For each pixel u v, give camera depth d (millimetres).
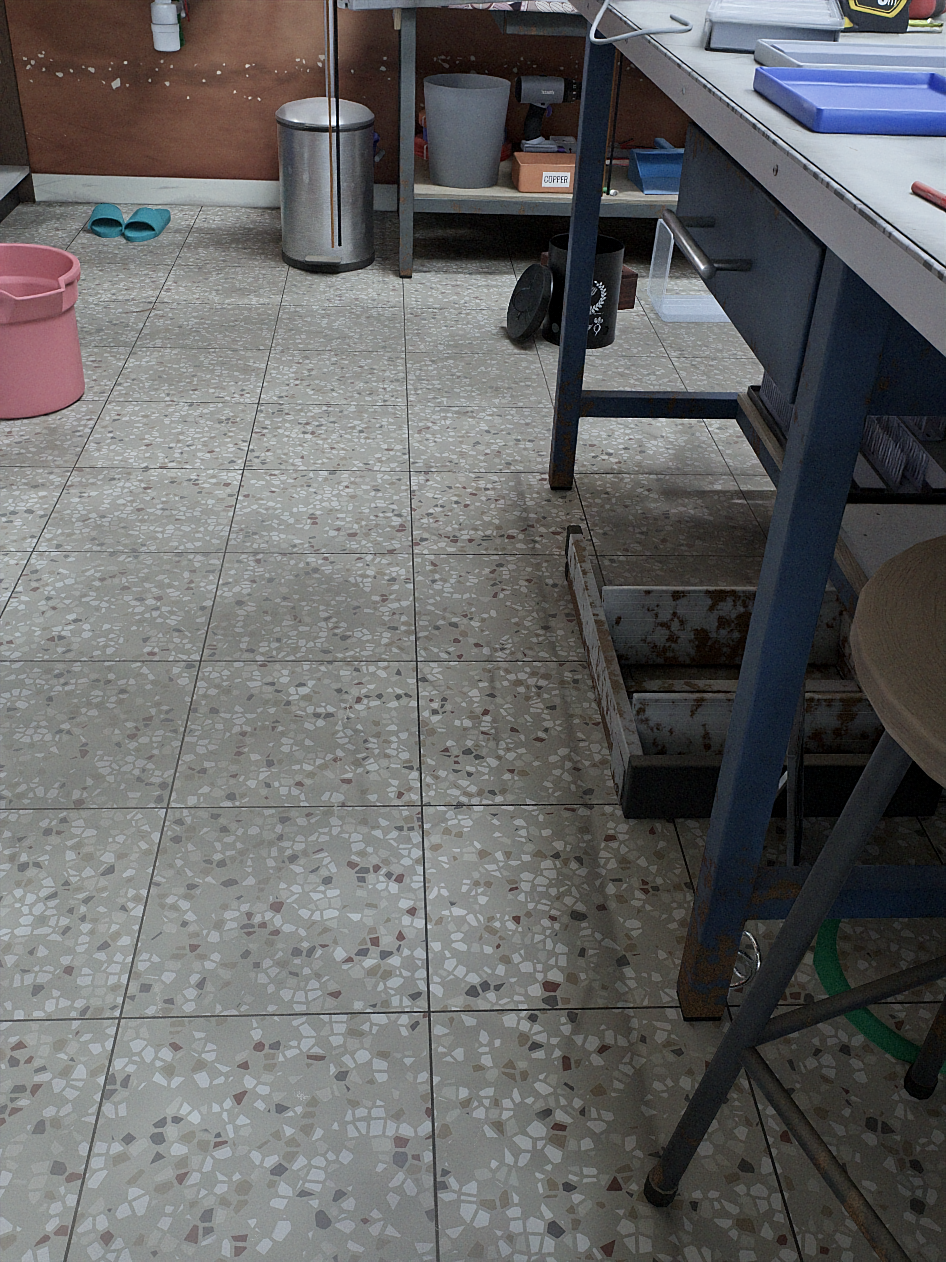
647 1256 987
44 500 2032
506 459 2240
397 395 2474
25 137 3484
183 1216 999
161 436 2262
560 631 1760
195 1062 1123
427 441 2292
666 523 2054
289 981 1206
